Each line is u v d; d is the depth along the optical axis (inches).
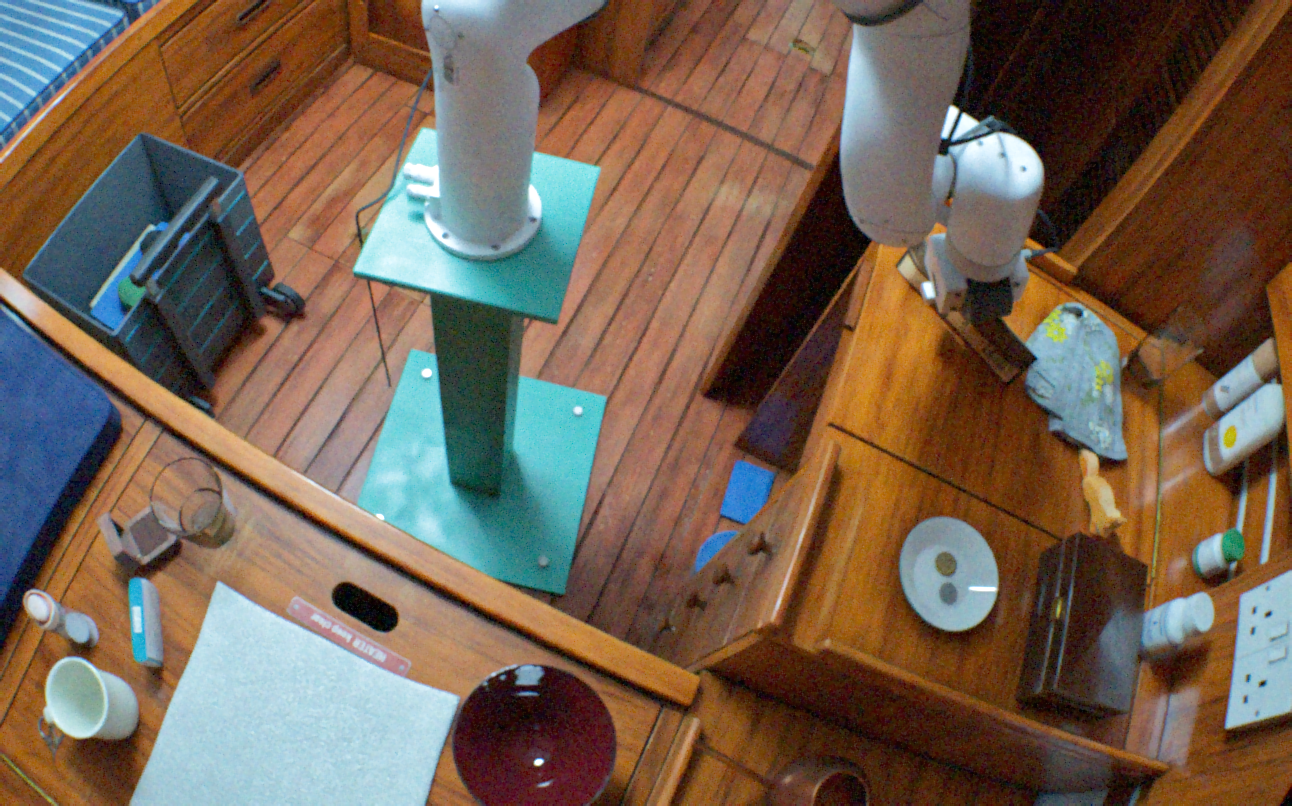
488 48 21.36
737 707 30.50
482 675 29.39
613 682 30.19
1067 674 22.14
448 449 49.25
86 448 28.35
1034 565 26.81
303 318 59.38
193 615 27.93
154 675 26.27
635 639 52.30
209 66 54.45
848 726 30.60
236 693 26.74
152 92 49.20
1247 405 28.62
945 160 22.37
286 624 28.55
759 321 56.21
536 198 31.88
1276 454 28.39
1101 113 36.98
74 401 29.08
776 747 29.90
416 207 31.08
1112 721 24.04
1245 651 20.22
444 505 53.89
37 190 41.32
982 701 22.85
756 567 30.85
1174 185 27.89
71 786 22.66
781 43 88.63
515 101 24.19
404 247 30.02
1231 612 23.21
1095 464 28.88
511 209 29.21
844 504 26.66
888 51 18.13
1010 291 25.88
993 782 30.21
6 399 28.00
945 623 24.28
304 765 26.03
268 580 29.40
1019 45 55.80
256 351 57.23
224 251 48.43
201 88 55.11
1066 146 41.45
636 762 28.78
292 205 64.44
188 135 56.38
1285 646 17.91
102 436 29.27
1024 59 56.62
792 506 29.73
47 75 38.71
